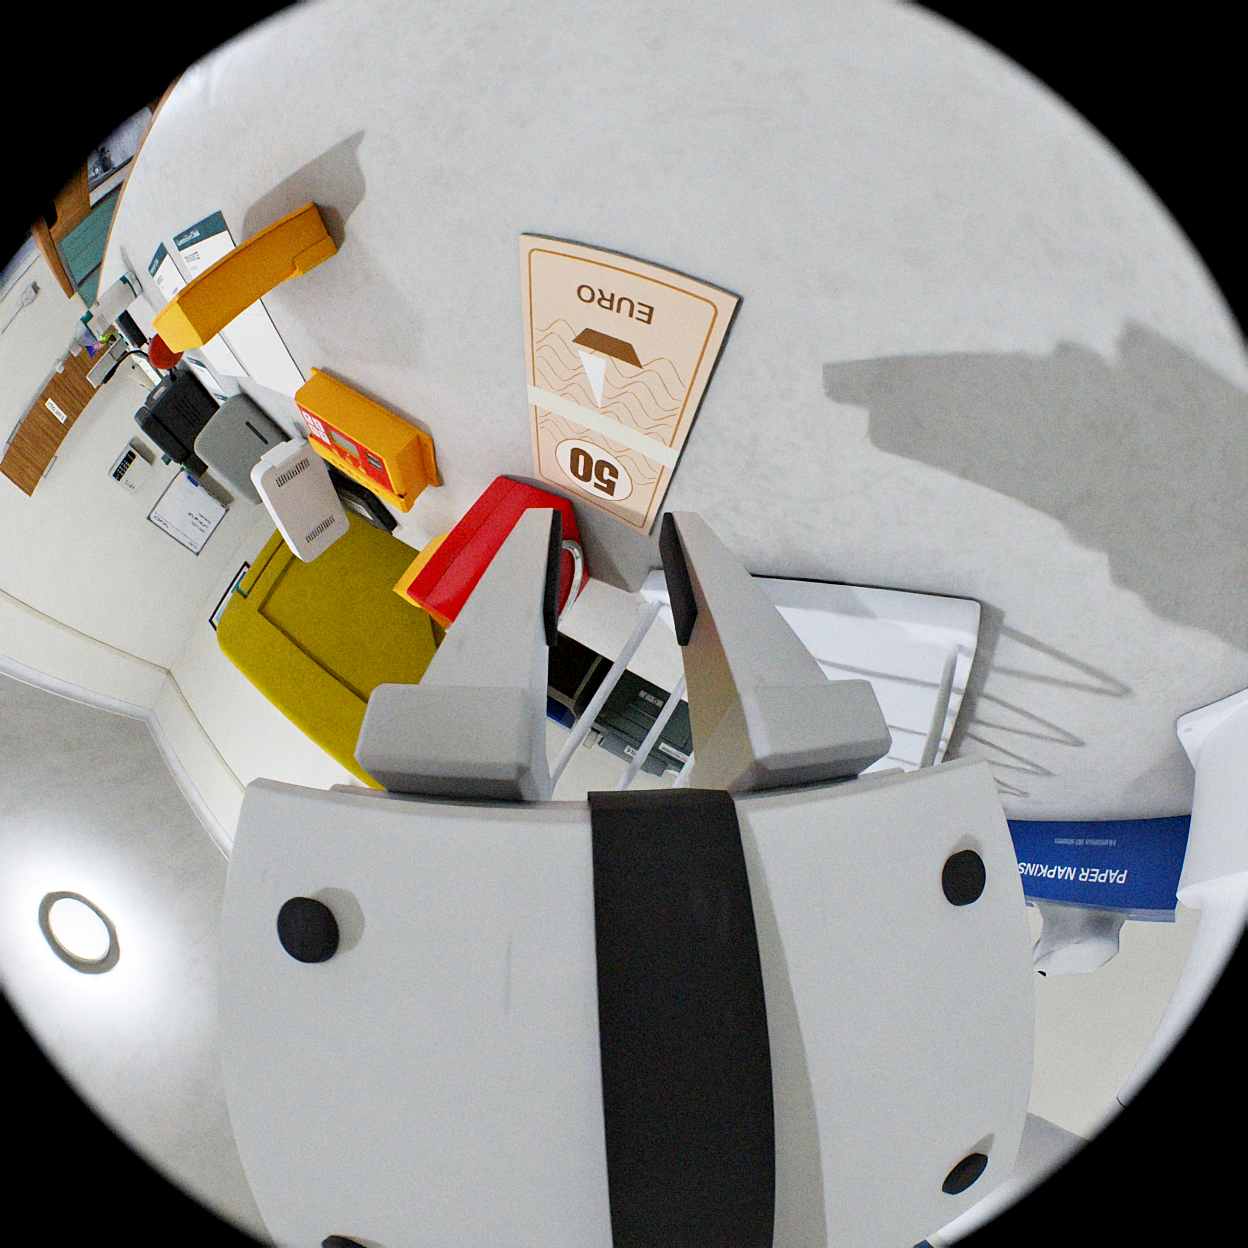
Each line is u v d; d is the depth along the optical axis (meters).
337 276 0.119
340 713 0.632
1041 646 0.102
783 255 0.063
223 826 1.759
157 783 1.533
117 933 0.471
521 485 0.226
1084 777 0.124
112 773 1.155
